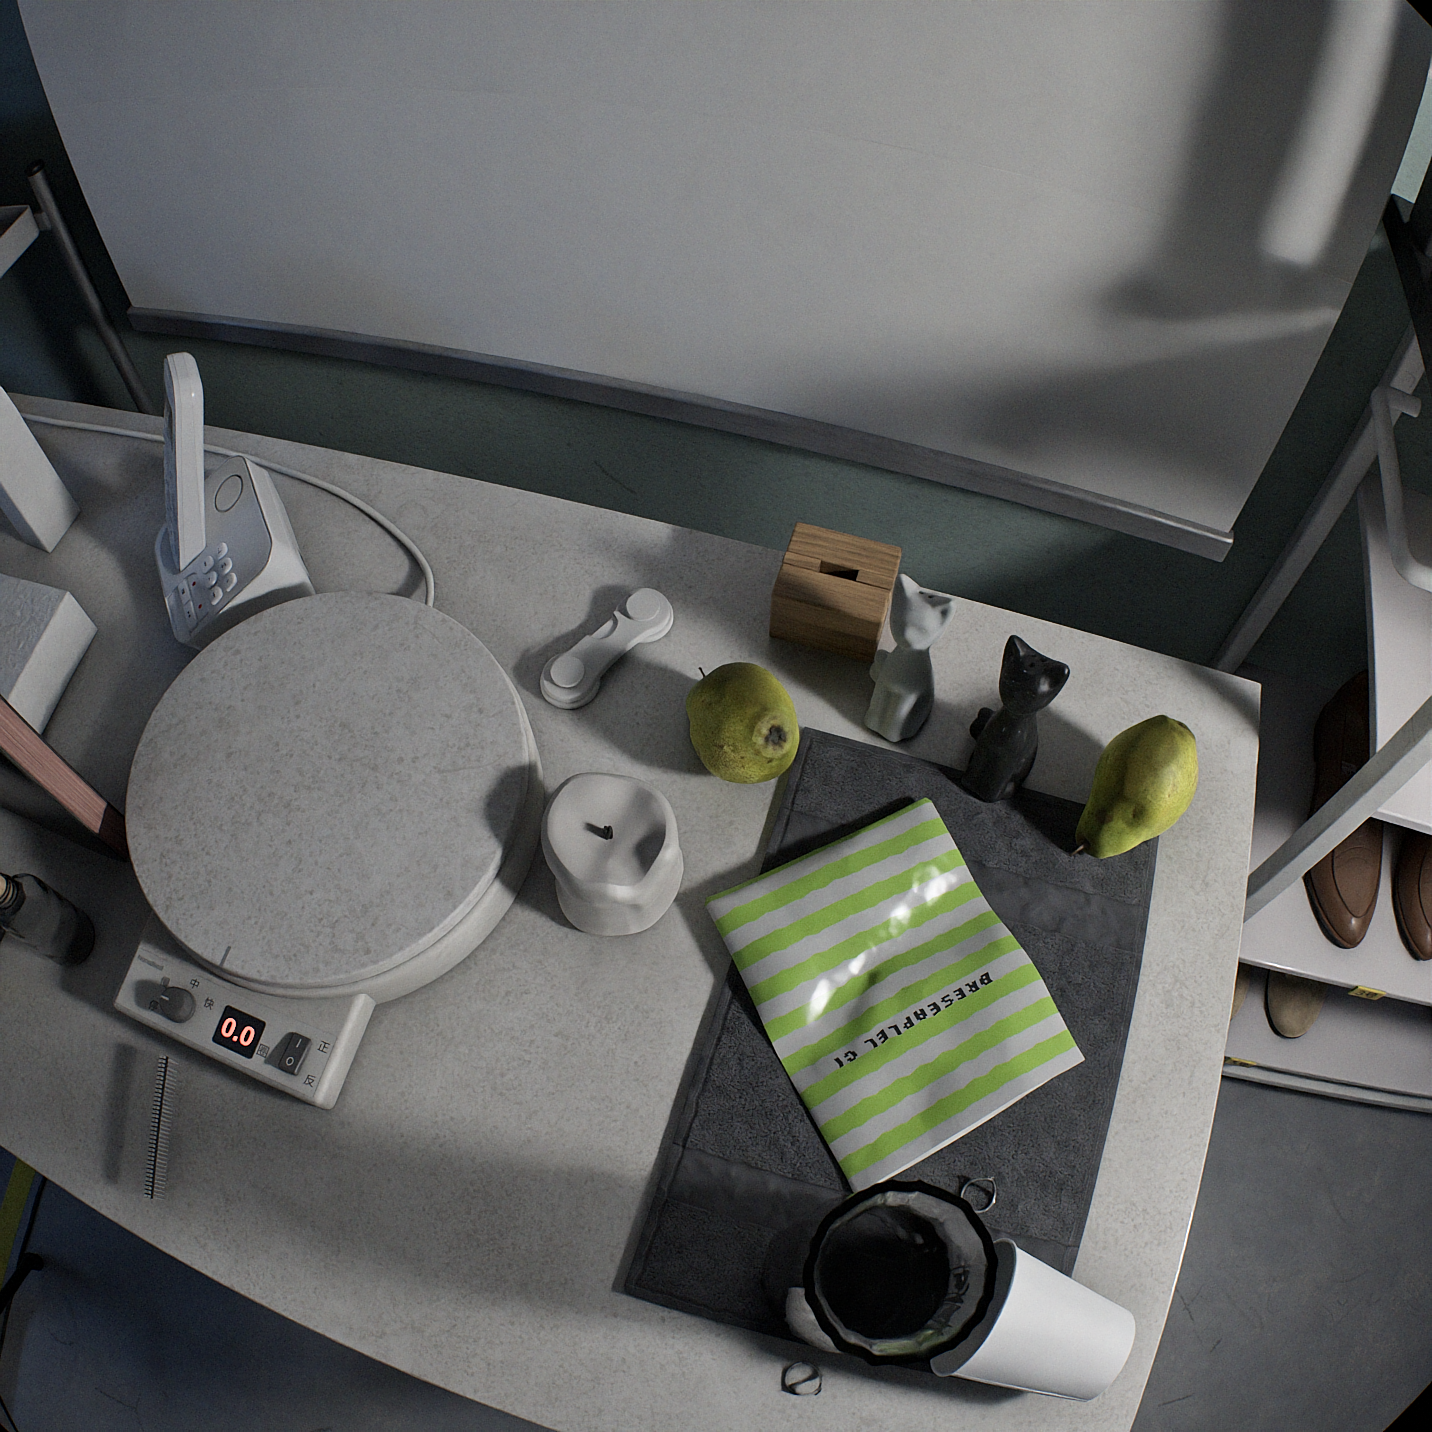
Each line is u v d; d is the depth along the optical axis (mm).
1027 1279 445
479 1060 572
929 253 690
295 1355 1104
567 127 684
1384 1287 1076
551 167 720
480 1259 518
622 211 739
